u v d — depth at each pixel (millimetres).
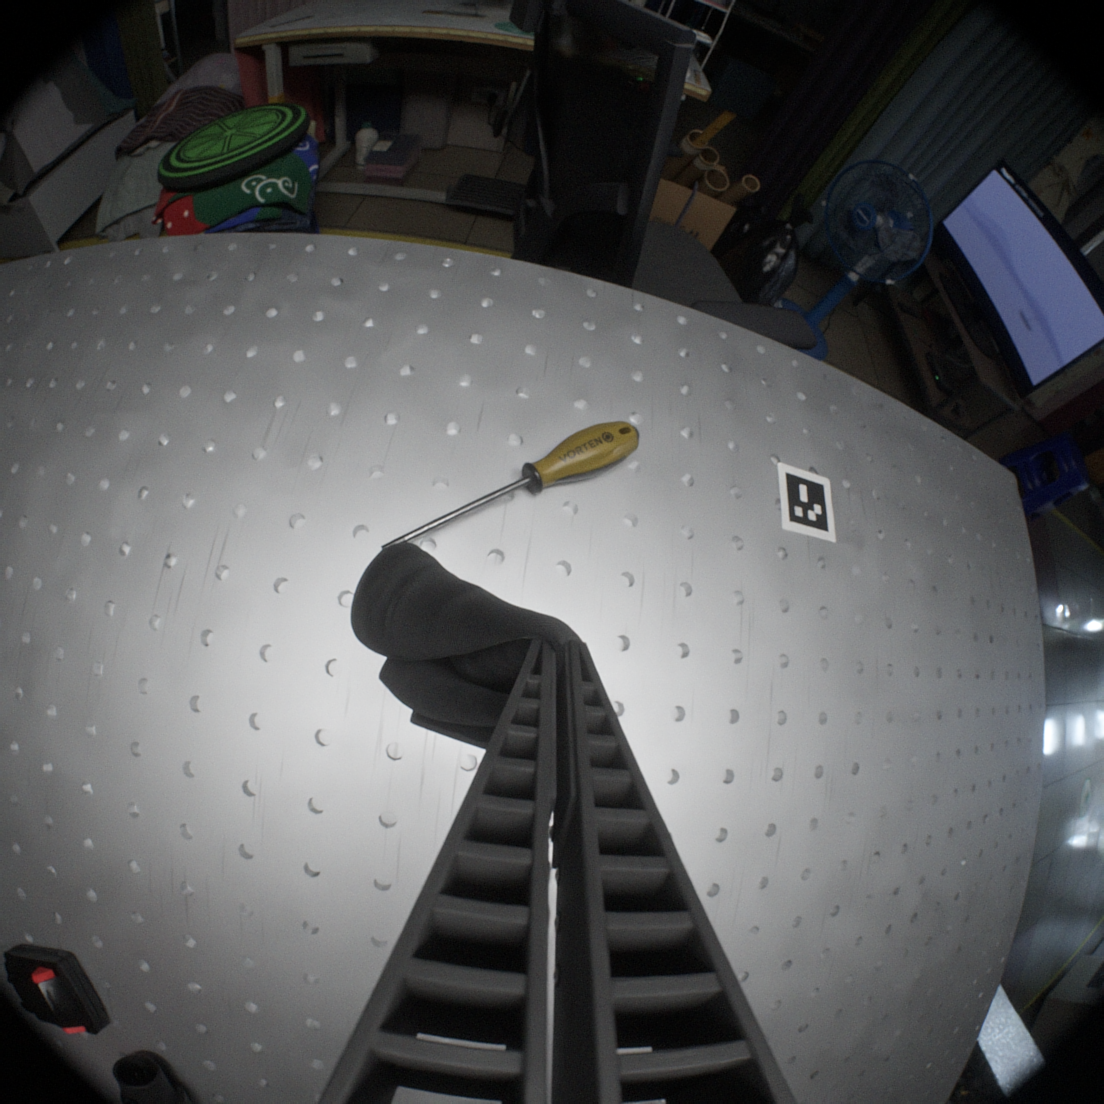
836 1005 305
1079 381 1832
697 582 400
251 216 802
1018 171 952
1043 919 1232
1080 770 1580
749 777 362
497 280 449
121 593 285
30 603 253
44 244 940
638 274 888
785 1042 284
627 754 73
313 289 400
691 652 381
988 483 590
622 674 364
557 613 366
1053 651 1696
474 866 50
